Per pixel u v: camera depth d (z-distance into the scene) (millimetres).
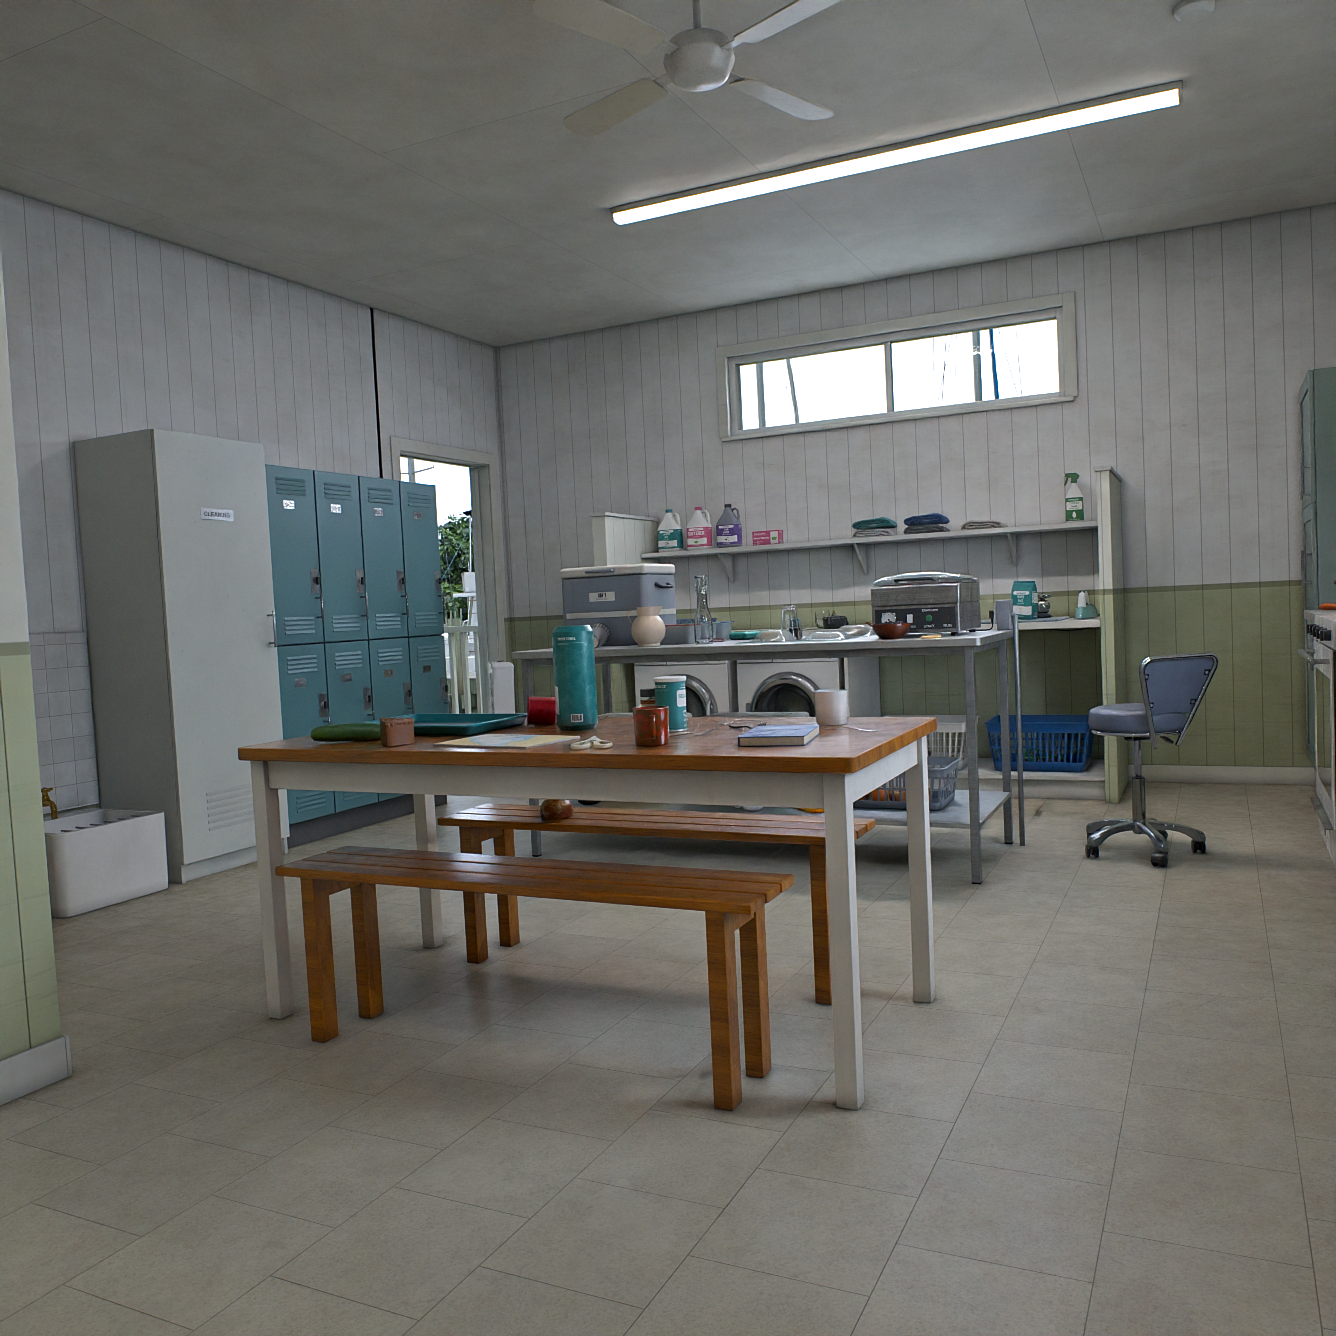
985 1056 2546
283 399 5903
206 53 3550
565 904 4071
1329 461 5035
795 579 6837
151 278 5173
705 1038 2737
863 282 6517
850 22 3561
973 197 5196
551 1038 2785
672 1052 2660
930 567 6473
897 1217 1898
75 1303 1754
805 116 3623
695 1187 2031
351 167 4510
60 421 4748
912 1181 2014
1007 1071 2460
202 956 3626
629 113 3505
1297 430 5618
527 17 3439
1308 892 3739
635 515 7284
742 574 6986
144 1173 2175
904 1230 1857
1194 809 5222
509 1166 2142
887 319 6484
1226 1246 1761
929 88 4054
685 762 2394
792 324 6735
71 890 4212
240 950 3675
